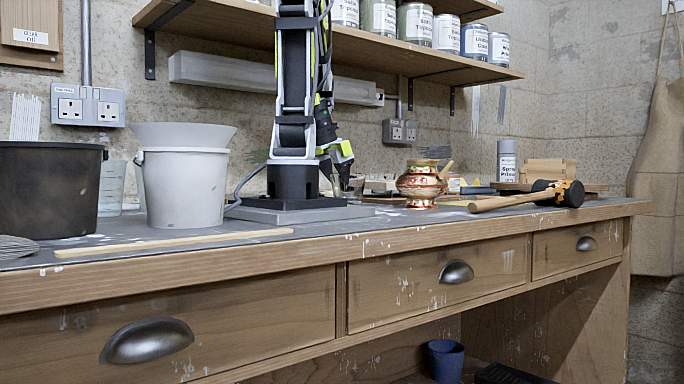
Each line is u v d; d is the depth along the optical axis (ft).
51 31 3.159
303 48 2.806
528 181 4.611
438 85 5.928
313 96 2.645
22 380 1.459
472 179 6.484
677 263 6.322
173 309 1.758
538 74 7.506
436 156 5.958
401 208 3.310
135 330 1.645
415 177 3.183
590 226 4.086
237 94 4.167
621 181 6.875
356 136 5.087
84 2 3.298
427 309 2.711
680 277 6.328
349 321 2.328
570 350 5.026
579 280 4.932
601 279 4.759
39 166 1.724
